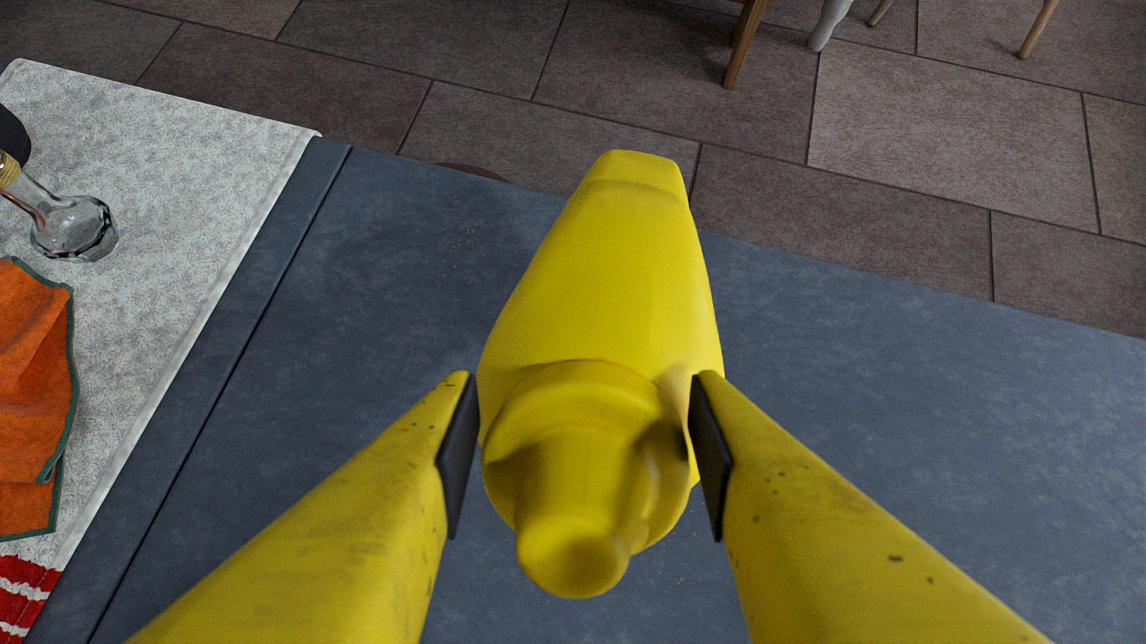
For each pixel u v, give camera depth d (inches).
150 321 17.85
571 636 14.96
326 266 19.02
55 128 20.67
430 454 3.46
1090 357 18.68
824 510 2.92
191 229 19.21
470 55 72.05
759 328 18.68
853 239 63.09
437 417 3.79
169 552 15.41
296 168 20.55
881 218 64.34
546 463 3.91
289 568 2.62
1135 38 77.65
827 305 19.10
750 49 74.22
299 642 2.28
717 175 65.92
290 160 20.47
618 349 4.59
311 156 20.78
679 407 4.64
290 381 17.41
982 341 18.78
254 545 2.77
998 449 17.35
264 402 17.13
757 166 66.64
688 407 4.47
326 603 2.45
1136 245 64.13
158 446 16.51
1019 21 78.18
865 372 18.20
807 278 19.49
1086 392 18.19
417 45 72.41
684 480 4.22
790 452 3.37
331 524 2.88
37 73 21.62
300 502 3.06
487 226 19.86
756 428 3.61
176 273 18.54
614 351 4.58
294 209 19.86
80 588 14.99
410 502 3.08
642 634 15.03
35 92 21.28
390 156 20.91
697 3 77.34
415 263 19.18
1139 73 75.00
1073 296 61.18
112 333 17.65
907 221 64.30
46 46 70.14
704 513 16.30
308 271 18.92
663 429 4.11
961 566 15.98
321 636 2.31
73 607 14.82
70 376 16.95
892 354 18.48
